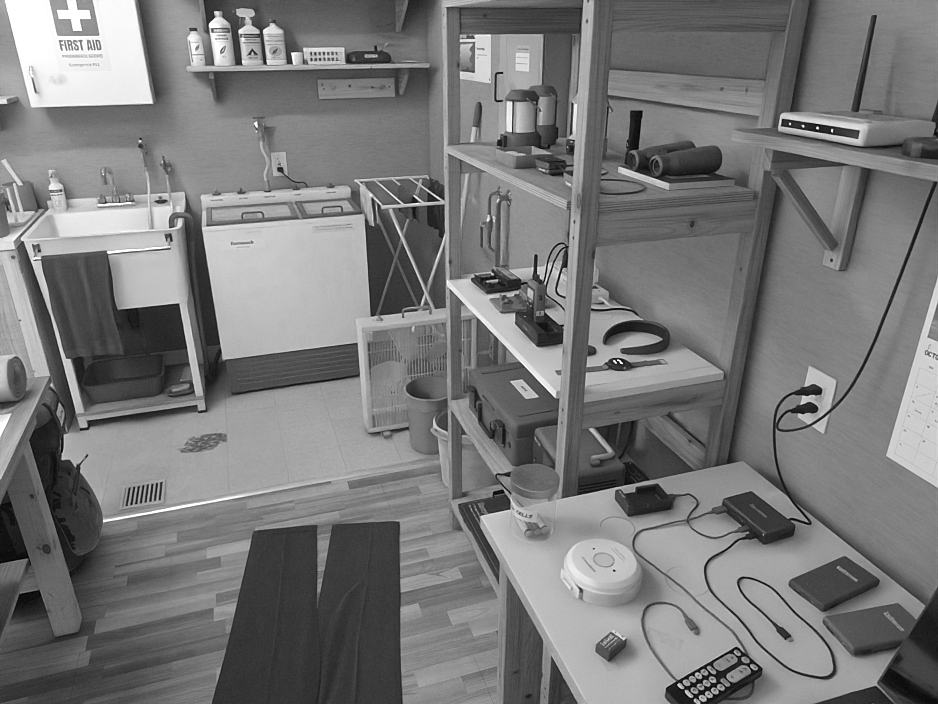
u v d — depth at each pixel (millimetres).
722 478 1471
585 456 1670
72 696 1863
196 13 3132
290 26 3268
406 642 2023
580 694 994
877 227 1180
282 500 2647
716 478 1471
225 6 3156
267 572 2282
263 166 3472
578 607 1141
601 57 1151
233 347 3317
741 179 1478
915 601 1149
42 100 2940
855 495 1300
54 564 1955
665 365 1546
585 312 1337
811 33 1256
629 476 1816
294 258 3242
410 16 3413
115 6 2891
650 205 1294
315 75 3384
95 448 2990
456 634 2049
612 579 1142
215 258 3131
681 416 1806
